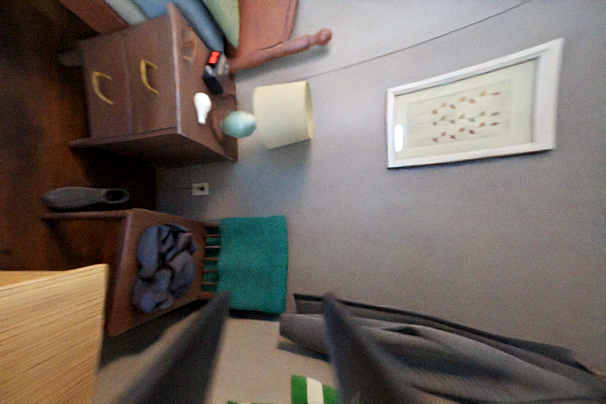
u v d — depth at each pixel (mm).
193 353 61
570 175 739
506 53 794
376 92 914
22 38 881
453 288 813
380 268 891
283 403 543
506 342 613
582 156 735
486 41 812
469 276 800
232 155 1050
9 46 852
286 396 561
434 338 571
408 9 890
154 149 919
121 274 682
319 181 982
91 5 827
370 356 52
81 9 845
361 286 913
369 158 914
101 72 855
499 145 780
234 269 969
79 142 911
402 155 869
